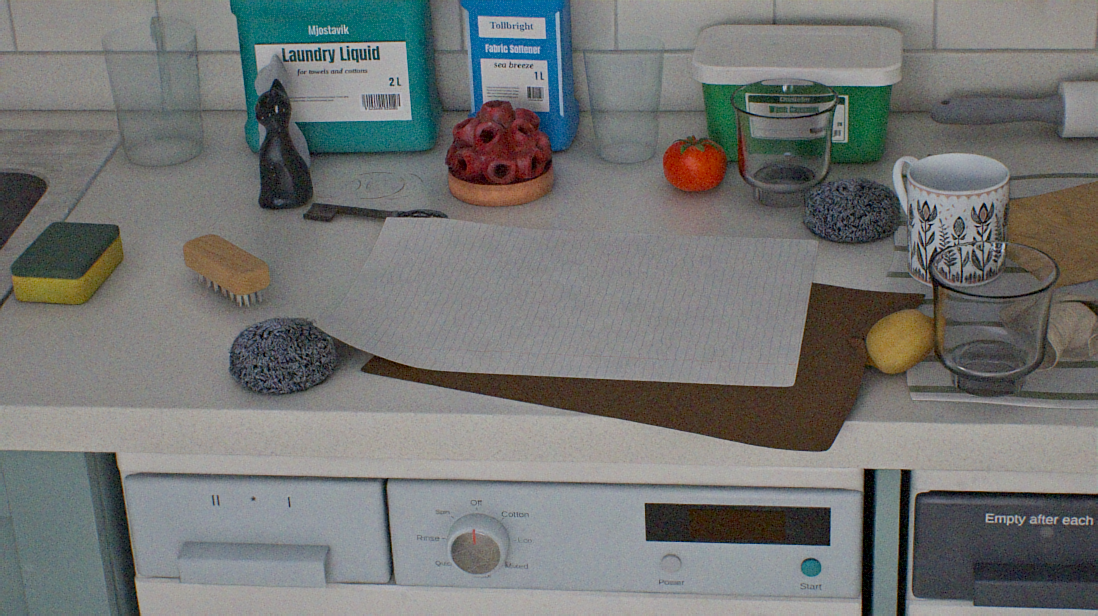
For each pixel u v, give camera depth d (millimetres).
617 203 1998
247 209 2025
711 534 1749
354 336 1761
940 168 1844
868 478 1999
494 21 2057
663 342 1754
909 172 1811
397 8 2053
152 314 1842
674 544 1758
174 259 1936
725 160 2002
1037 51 2122
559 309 1813
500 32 2061
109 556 1816
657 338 1760
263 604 1838
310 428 1690
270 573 1786
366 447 1692
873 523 1762
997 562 1731
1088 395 1647
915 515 1724
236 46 2229
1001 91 2138
